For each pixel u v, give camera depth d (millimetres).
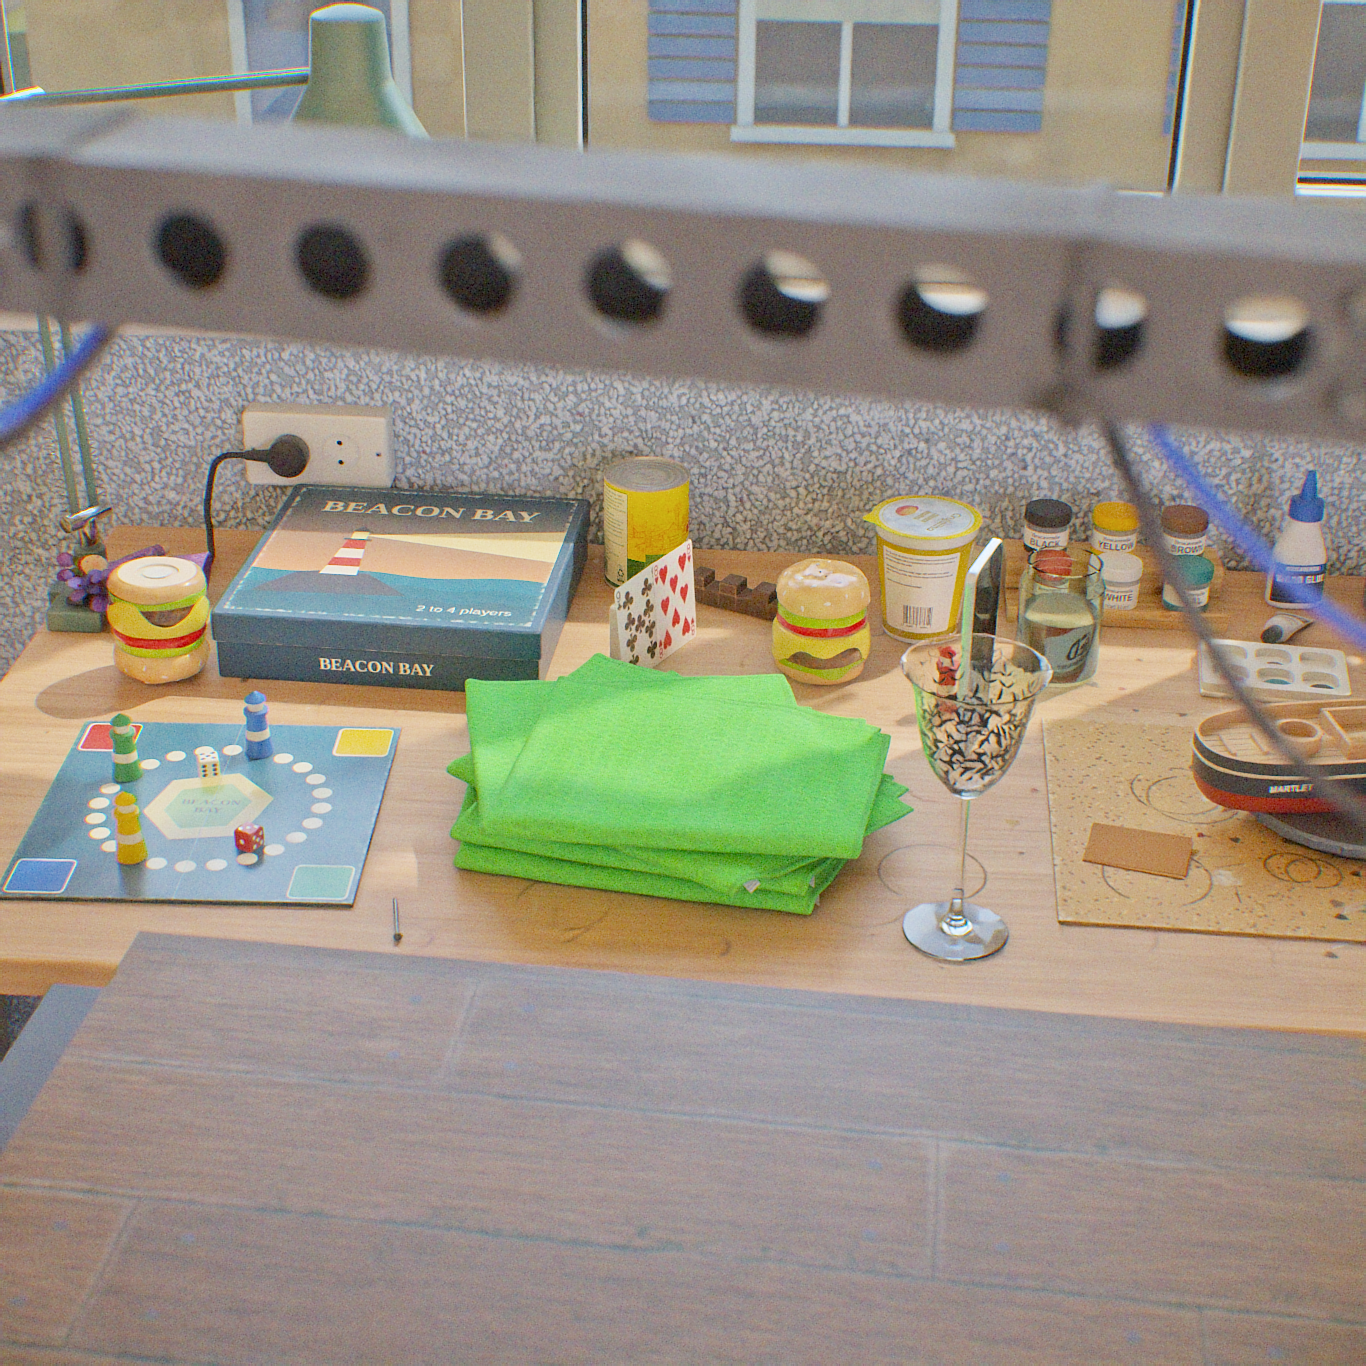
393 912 1538
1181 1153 1079
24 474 2113
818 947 1506
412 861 1595
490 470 2074
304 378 2046
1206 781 1614
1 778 1691
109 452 2096
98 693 1812
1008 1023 1169
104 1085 1116
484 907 1544
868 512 2065
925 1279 1001
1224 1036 1161
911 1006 1181
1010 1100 1113
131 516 2125
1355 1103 1114
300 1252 1012
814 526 2074
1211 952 1505
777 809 1544
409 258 392
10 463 2109
